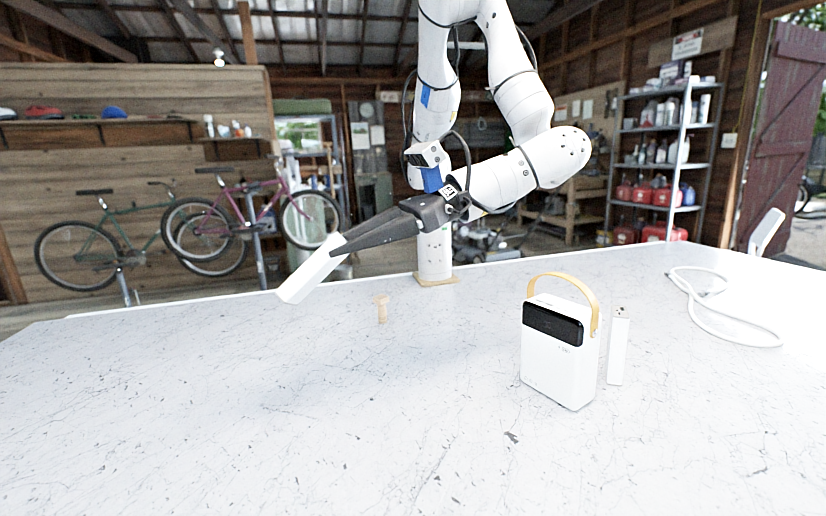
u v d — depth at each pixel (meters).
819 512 0.352
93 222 3.556
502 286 0.969
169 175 3.615
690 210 3.878
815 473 0.393
